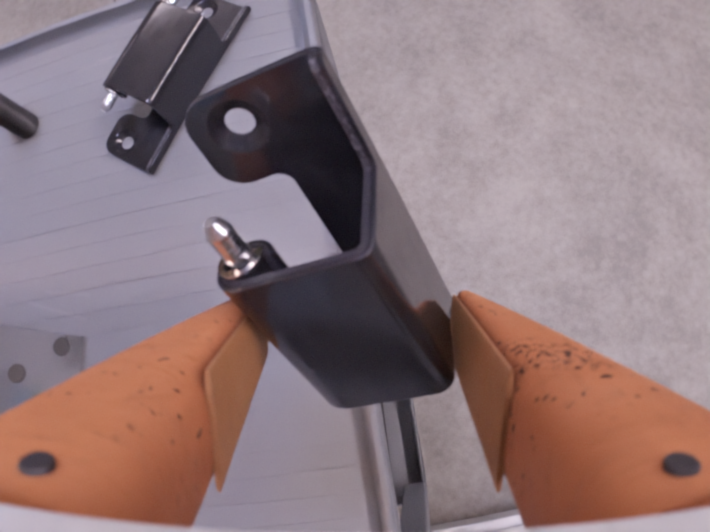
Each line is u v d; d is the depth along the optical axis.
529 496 0.079
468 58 1.180
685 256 1.060
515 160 1.134
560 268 1.091
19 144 0.301
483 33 1.185
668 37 1.132
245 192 0.278
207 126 0.123
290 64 0.111
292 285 0.110
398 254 0.118
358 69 1.207
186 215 0.280
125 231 0.283
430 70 1.186
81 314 0.280
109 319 0.277
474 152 1.147
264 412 0.261
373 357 0.127
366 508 0.248
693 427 0.063
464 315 0.132
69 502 0.052
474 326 0.120
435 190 1.145
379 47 1.209
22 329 0.249
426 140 1.163
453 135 1.158
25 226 0.292
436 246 1.128
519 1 1.187
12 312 0.285
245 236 0.275
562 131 1.131
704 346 1.029
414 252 0.132
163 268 0.277
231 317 0.124
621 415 0.068
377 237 0.107
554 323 1.076
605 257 1.082
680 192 1.081
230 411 0.106
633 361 1.045
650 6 1.149
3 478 0.053
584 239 1.093
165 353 0.096
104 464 0.061
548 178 1.120
